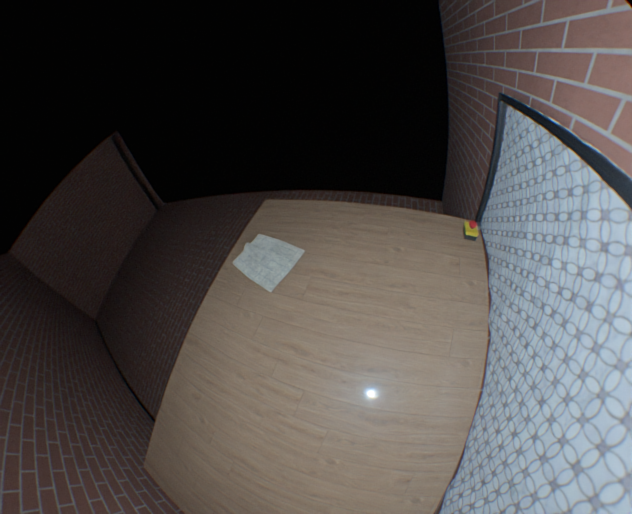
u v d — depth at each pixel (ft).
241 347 2.576
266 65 4.410
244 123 6.734
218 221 9.396
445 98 3.746
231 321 2.845
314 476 1.376
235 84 5.165
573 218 0.537
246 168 8.827
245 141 7.519
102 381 3.564
